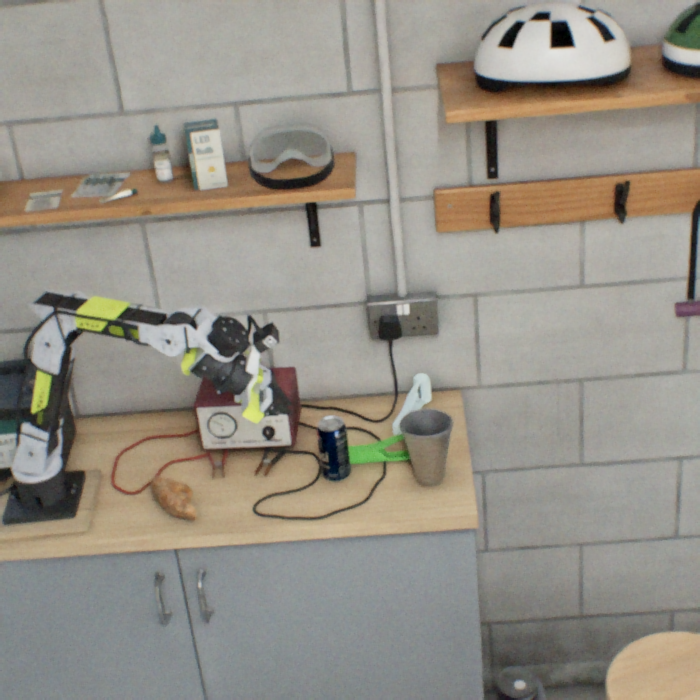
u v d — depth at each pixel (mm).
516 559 2878
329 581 2348
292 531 2267
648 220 2454
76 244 2483
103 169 2404
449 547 2307
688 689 2229
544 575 2901
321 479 2394
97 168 2403
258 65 2302
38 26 2267
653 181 2392
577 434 2706
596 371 2627
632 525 2828
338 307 2553
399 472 2392
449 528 2263
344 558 2321
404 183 2417
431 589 2357
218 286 2530
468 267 2506
